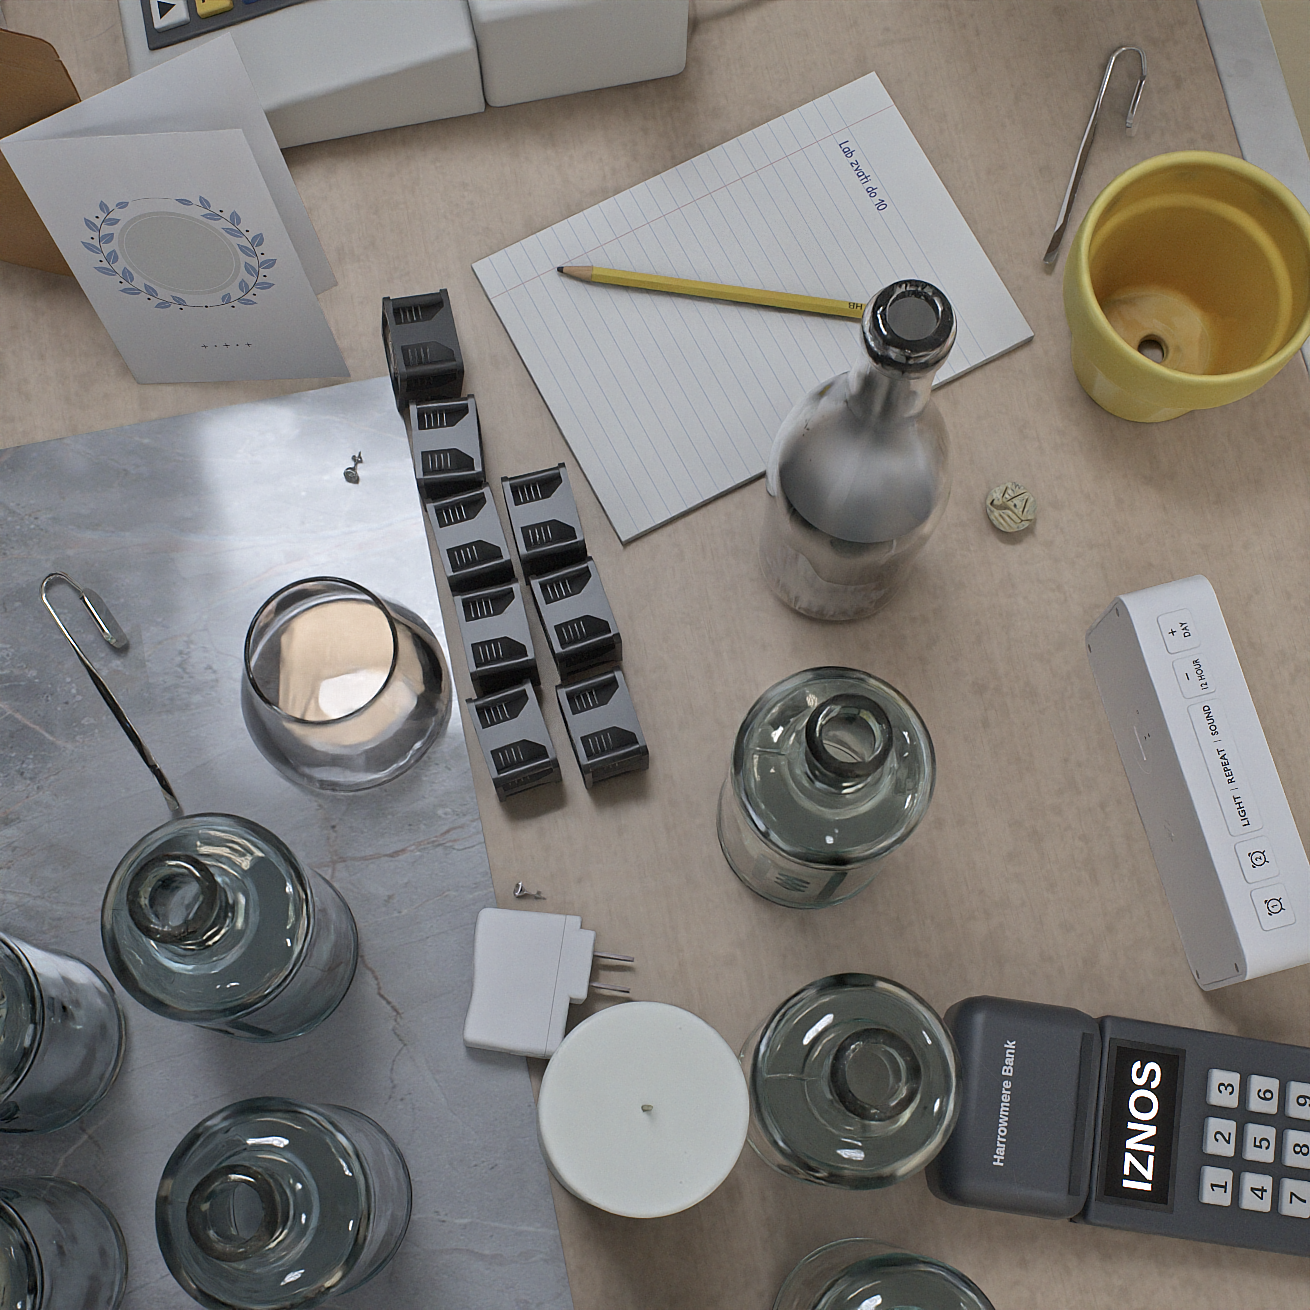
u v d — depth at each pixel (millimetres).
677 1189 689
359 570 895
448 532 861
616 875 868
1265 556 904
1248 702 809
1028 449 915
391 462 906
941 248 931
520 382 920
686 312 922
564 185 943
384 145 946
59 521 898
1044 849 872
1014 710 887
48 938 855
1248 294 886
